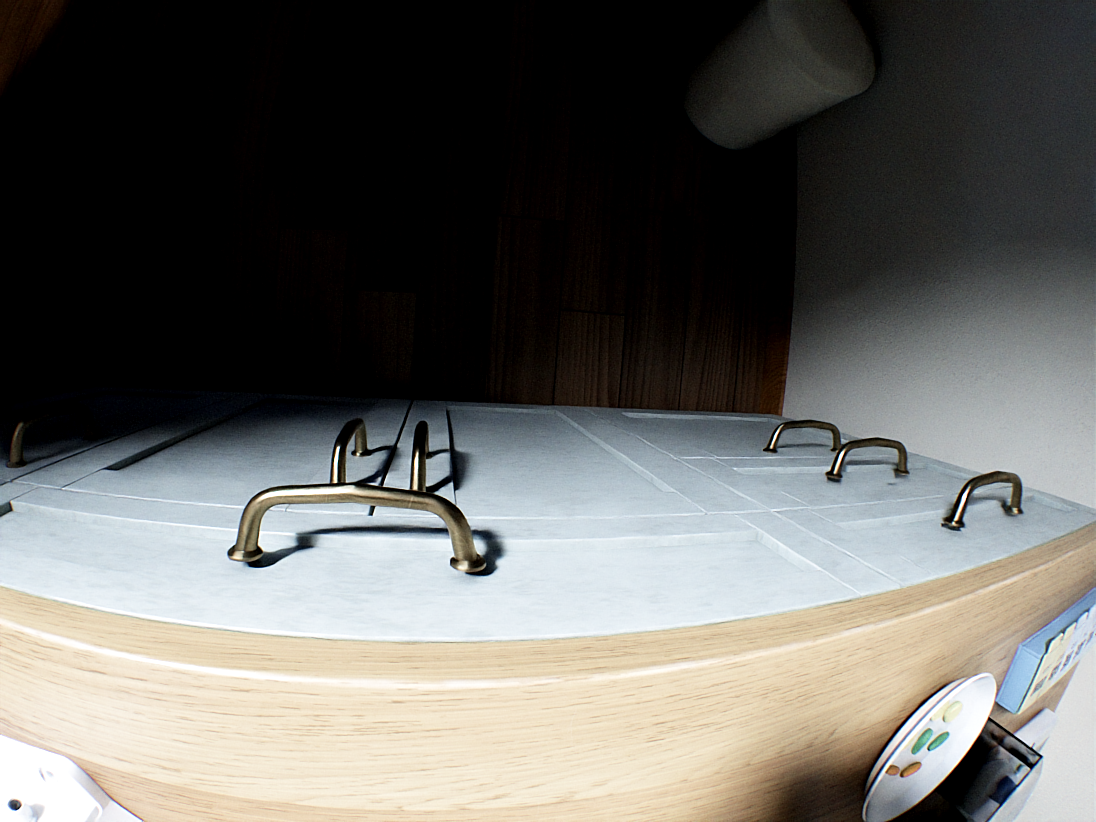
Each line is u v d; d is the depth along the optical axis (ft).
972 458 1.916
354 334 3.167
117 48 2.512
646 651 0.650
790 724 0.680
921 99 2.058
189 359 2.990
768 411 3.624
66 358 2.802
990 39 1.466
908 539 1.115
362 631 0.652
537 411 2.962
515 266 3.282
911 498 1.408
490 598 0.784
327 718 0.541
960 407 2.007
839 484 1.670
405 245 3.143
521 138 3.164
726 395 3.674
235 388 3.074
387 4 2.859
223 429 1.919
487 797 0.598
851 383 2.814
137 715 0.497
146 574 0.733
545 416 2.874
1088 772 0.775
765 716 0.664
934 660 0.742
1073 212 1.279
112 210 2.731
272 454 1.620
